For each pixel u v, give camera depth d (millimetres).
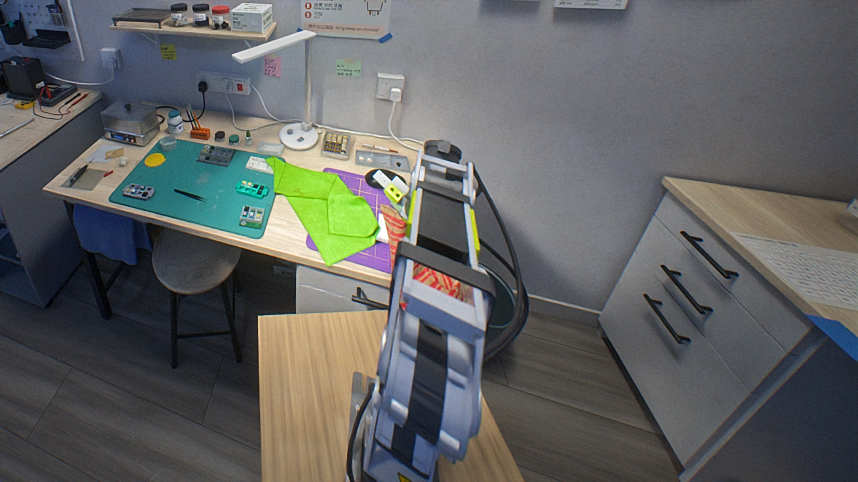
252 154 1160
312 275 840
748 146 924
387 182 693
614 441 993
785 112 873
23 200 1252
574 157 1073
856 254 762
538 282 1278
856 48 791
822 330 632
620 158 1033
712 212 879
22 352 1259
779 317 727
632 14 895
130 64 1503
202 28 1182
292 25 1200
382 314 678
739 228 834
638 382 1046
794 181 921
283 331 657
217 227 892
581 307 1256
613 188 1071
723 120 920
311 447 513
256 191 990
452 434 265
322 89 1257
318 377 590
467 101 1111
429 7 1041
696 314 894
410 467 400
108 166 1136
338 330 655
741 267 802
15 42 1549
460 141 1168
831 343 668
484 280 309
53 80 1700
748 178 951
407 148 1162
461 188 465
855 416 706
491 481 476
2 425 1076
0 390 1158
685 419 902
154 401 1116
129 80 1540
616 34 922
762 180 943
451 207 429
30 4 1526
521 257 1261
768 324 745
